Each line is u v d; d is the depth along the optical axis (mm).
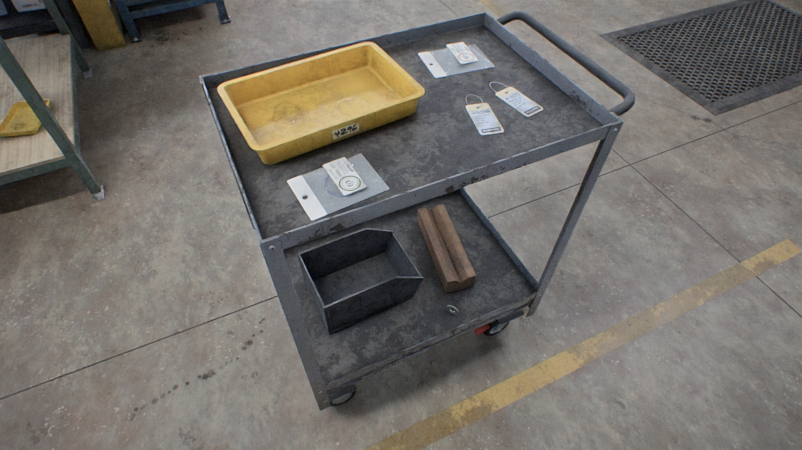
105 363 1508
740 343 1570
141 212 1924
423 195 802
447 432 1382
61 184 2025
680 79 2576
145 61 2655
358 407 1428
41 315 1617
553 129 935
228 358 1524
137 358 1521
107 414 1405
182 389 1457
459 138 914
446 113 964
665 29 2931
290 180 834
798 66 2684
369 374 1343
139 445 1350
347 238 1357
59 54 2259
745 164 2142
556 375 1495
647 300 1676
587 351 1548
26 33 2540
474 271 1458
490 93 1011
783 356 1540
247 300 1663
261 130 919
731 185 2053
